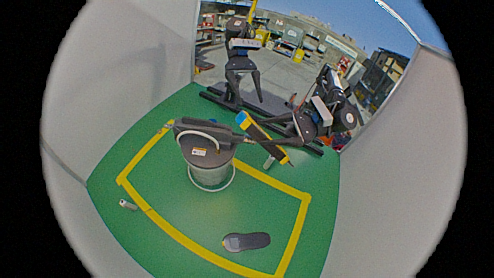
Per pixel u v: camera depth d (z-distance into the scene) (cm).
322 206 57.2
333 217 53.7
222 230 42.5
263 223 47.8
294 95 296.6
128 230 27.7
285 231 46.8
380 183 36.7
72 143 17.7
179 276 24.2
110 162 41.1
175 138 38.7
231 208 49.3
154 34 42.2
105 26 14.2
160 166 51.3
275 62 437.8
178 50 65.4
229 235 39.5
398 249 10.7
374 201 35.2
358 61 568.3
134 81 47.6
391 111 42.6
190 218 42.1
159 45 50.0
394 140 36.6
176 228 37.6
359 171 55.2
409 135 27.6
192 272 27.4
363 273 15.8
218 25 663.9
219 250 36.8
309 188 62.8
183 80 86.6
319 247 42.6
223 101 83.4
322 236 46.5
